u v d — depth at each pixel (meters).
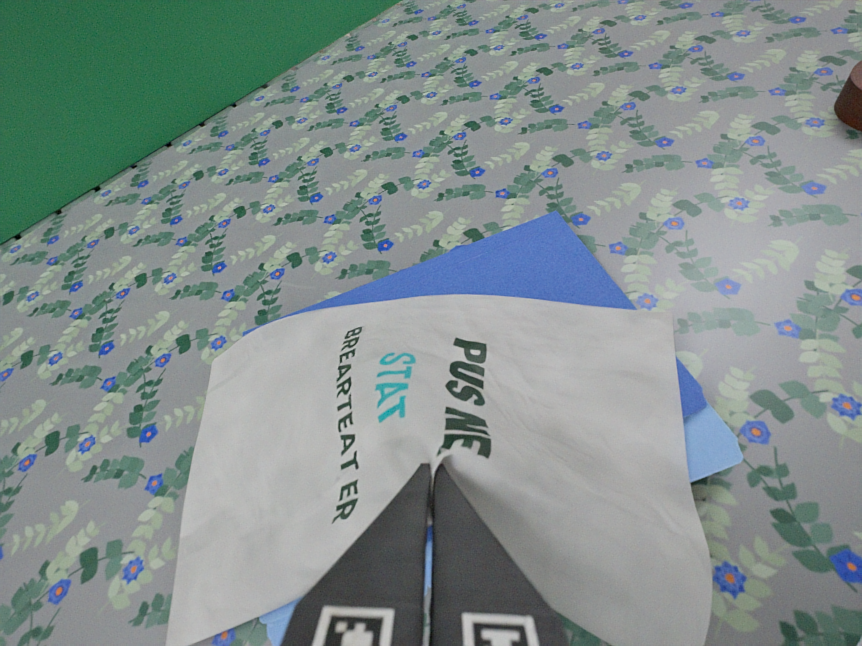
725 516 0.252
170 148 0.666
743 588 0.232
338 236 0.466
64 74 0.569
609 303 0.326
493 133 0.512
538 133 0.494
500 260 0.376
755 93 0.454
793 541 0.239
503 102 0.544
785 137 0.410
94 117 0.611
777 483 0.256
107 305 0.482
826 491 0.249
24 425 0.407
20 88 0.550
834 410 0.271
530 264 0.366
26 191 0.603
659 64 0.520
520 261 0.370
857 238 0.335
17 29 0.523
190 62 0.651
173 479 0.342
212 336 0.421
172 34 0.621
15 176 0.588
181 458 0.351
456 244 0.422
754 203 0.374
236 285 0.456
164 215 0.562
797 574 0.231
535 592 0.125
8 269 0.568
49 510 0.350
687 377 0.279
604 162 0.443
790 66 0.467
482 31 0.667
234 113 0.688
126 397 0.400
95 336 0.457
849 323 0.300
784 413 0.276
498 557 0.138
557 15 0.645
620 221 0.395
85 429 0.389
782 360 0.295
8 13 0.513
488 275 0.369
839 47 0.468
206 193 0.571
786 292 0.322
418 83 0.617
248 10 0.665
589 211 0.410
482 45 0.642
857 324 0.298
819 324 0.304
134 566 0.309
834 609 0.220
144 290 0.483
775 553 0.238
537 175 0.454
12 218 0.608
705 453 0.256
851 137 0.393
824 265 0.328
